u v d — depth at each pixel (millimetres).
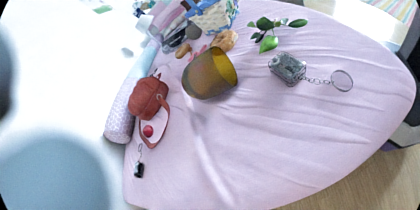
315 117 105
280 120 132
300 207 334
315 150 91
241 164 138
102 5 668
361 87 70
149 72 772
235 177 134
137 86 320
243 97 184
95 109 440
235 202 118
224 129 180
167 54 668
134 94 311
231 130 171
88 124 375
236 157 146
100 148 383
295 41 161
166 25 1042
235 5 279
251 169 127
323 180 74
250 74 196
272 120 138
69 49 337
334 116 89
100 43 590
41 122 148
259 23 175
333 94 97
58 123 229
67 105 294
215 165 160
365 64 67
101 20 636
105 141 424
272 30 193
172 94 351
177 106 298
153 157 271
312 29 144
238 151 148
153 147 276
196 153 185
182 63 420
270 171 113
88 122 379
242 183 125
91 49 504
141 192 242
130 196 270
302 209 322
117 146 472
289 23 169
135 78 597
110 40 697
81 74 407
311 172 83
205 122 211
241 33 272
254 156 132
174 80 378
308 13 161
